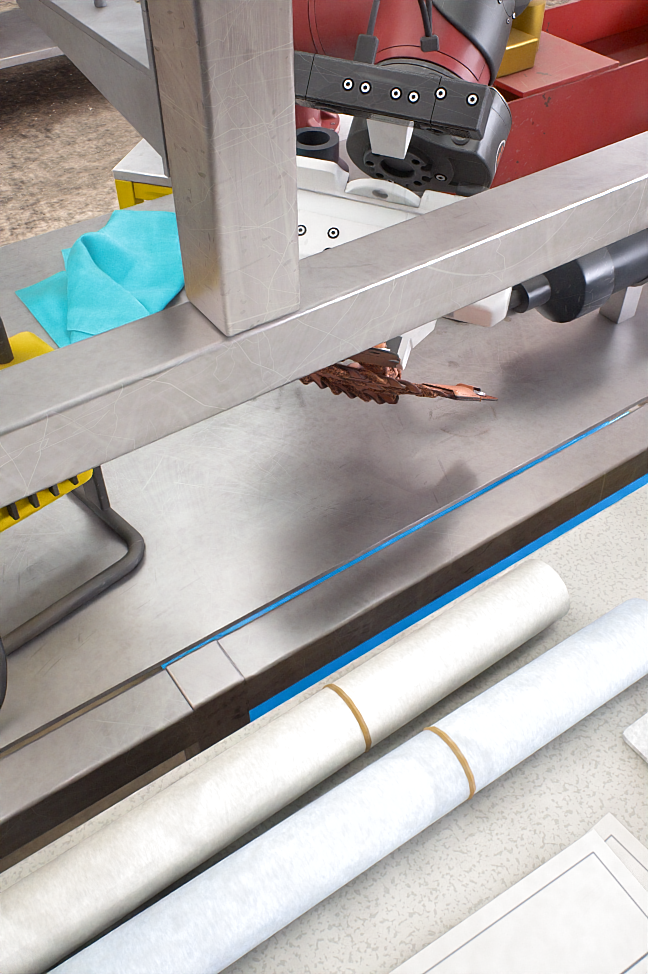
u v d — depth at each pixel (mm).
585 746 519
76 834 483
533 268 497
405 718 506
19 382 376
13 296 883
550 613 552
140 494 691
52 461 379
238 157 344
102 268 888
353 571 645
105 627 603
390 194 593
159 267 909
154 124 376
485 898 460
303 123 1356
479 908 456
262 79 330
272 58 327
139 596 622
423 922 451
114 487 696
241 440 734
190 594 623
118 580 629
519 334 837
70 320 829
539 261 496
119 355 389
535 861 473
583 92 946
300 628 610
